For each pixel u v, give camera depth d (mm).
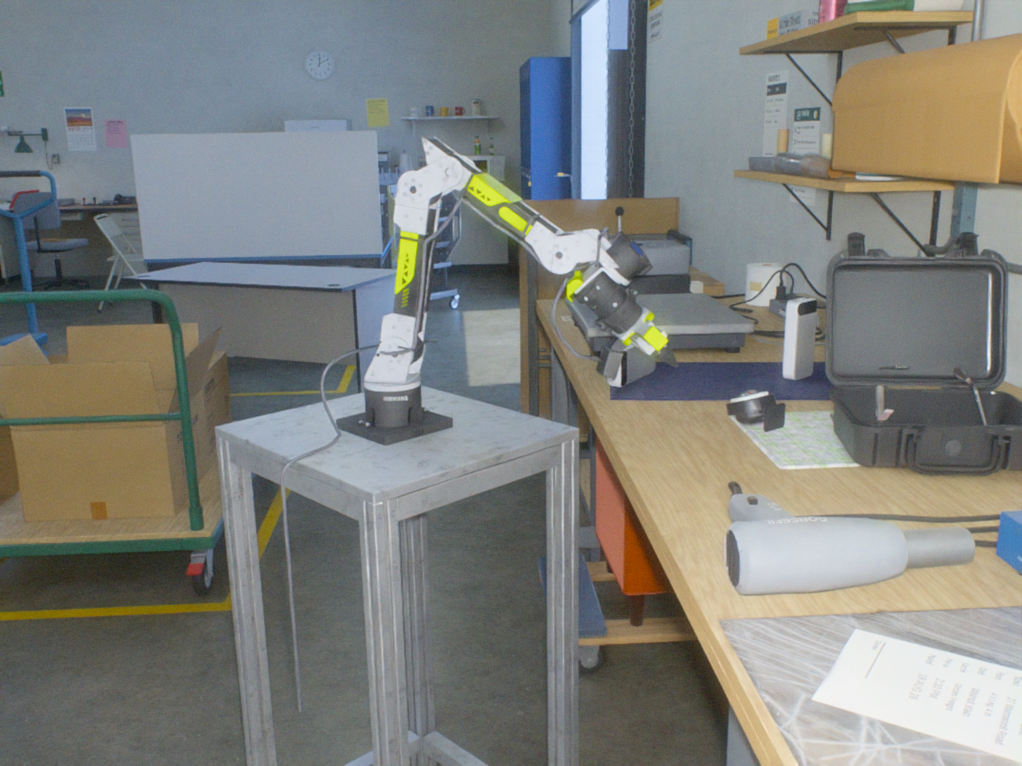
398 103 10009
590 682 2503
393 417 1566
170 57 9755
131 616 2888
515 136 10169
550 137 7976
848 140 1811
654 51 4930
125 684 2527
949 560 997
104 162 9964
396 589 1379
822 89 2736
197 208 5602
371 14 9778
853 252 1548
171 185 5561
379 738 1438
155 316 5757
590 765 2174
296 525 3548
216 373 3825
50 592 3050
